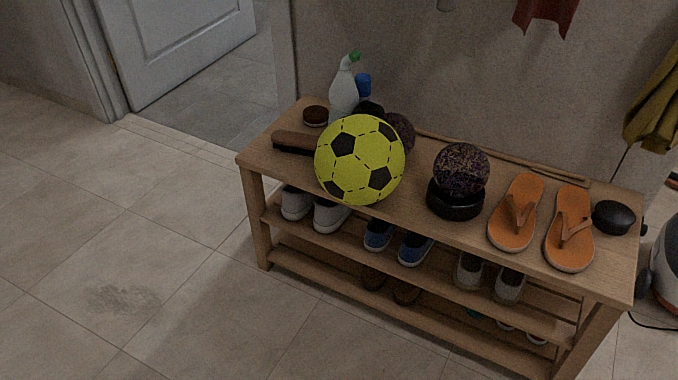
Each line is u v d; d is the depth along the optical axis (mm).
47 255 1545
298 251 1472
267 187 1786
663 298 1363
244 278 1480
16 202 1724
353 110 1140
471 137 1240
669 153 1025
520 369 1188
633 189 1114
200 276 1486
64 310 1395
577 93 1041
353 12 1182
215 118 2117
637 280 1428
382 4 1132
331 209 1226
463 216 1021
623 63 960
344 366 1271
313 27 1267
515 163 1182
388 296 1344
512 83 1098
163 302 1416
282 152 1212
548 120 1111
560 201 1064
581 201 1065
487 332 1266
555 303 1124
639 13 895
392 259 1220
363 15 1174
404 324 1364
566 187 1098
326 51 1294
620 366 1273
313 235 1279
